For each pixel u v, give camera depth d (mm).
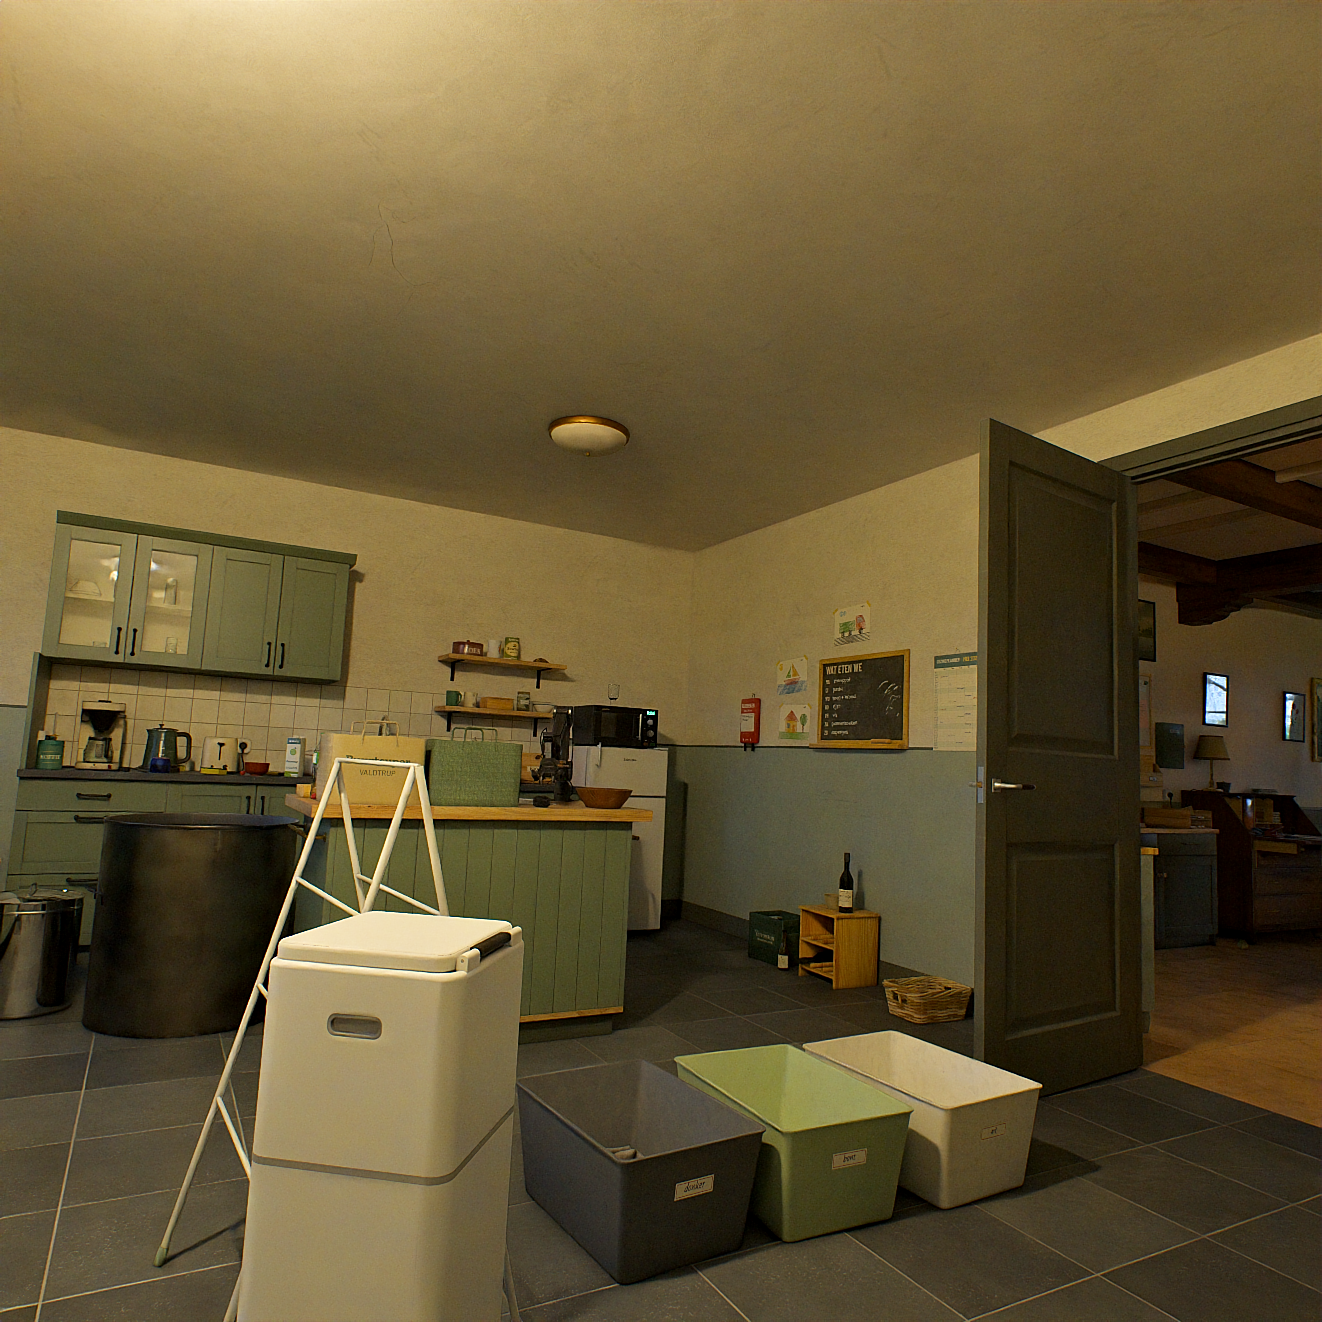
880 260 2805
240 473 5252
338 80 2161
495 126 2291
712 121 2237
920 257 2779
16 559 4699
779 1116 2634
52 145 2451
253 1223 1221
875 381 3669
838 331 3268
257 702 5203
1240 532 6110
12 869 4128
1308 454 4656
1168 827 6245
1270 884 6540
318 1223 1206
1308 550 6339
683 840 6489
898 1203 2283
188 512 5105
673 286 3014
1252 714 7548
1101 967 3357
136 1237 1965
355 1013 1231
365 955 1246
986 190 2450
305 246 2881
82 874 4256
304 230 2792
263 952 3533
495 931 1418
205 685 5077
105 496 4914
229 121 2321
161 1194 2155
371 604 5562
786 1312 1803
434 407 4166
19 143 2449
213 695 5093
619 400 3984
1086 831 3349
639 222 2667
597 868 3572
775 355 3480
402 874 3203
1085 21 1895
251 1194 1229
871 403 3888
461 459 4880
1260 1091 3276
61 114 2327
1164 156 2287
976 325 3179
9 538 4691
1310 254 2673
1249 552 6608
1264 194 2415
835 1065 2572
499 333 3408
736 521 5848
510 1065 1432
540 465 4917
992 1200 2325
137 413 4427
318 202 2646
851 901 4620
